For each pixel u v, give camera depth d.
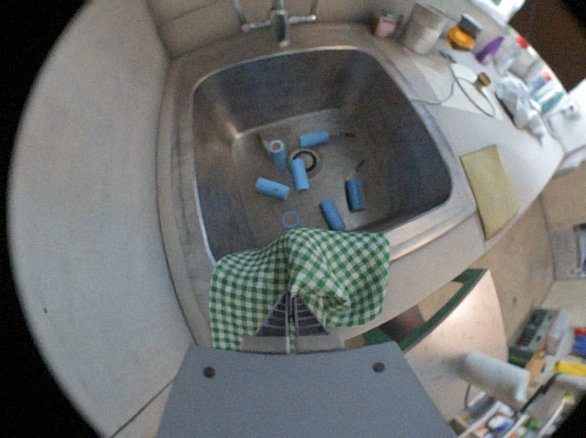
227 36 0.271
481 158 0.274
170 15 0.148
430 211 0.238
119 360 0.052
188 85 0.233
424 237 0.225
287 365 0.073
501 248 1.303
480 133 0.299
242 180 0.416
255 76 0.299
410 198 0.368
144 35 0.123
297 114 0.460
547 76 0.301
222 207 0.276
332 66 0.339
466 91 0.330
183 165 0.206
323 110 0.479
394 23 0.282
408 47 0.326
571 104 0.297
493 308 0.356
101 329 0.052
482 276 0.372
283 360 0.076
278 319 0.117
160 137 0.211
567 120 0.392
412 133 0.306
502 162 0.281
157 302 0.138
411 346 0.323
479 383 0.224
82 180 0.068
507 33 0.237
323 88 0.399
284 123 0.461
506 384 0.154
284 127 0.458
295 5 0.252
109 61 0.070
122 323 0.078
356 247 0.211
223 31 0.253
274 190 0.389
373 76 0.334
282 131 0.455
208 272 0.185
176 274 0.180
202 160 0.241
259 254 0.235
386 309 0.204
